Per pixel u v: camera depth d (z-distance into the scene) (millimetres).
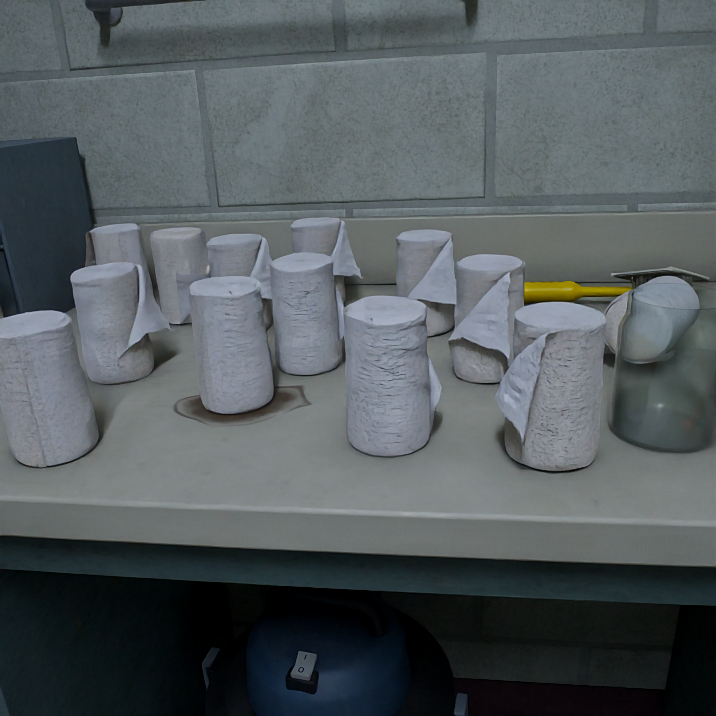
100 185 1025
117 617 862
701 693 1063
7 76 983
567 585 510
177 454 554
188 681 1098
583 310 494
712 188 916
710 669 1028
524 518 453
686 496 464
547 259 959
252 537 487
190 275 838
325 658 840
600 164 923
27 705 674
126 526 499
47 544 562
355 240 985
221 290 587
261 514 479
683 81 872
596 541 452
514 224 947
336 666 828
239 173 991
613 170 924
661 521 441
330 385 671
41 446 536
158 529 496
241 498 489
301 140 962
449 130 931
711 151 899
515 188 950
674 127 894
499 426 574
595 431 499
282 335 688
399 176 963
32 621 684
